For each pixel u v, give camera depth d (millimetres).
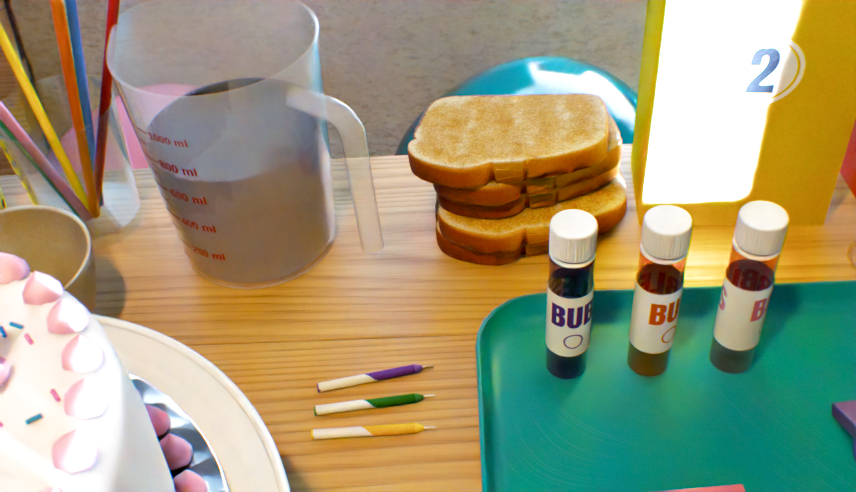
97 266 621
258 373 542
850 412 472
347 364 542
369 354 546
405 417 511
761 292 466
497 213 573
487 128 575
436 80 1111
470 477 479
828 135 551
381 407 517
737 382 507
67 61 523
